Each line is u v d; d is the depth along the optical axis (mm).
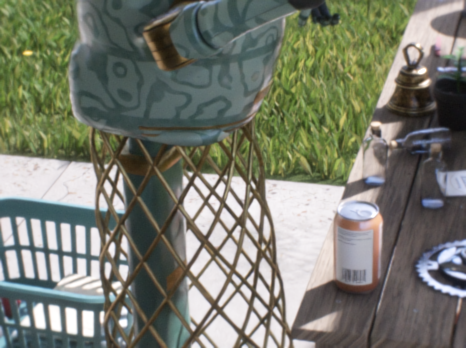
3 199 3307
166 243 2158
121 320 3137
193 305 3302
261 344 3137
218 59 1962
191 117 2044
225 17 1800
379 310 1726
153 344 2357
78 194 3872
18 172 4017
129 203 2236
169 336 2358
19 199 3304
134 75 2015
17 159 4100
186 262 2361
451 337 1681
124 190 2233
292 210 3741
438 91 2191
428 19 2714
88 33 2043
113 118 2084
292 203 3779
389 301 1745
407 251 1862
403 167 2103
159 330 2341
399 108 2281
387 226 1929
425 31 2652
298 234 3614
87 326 3063
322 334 1689
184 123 2056
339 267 1745
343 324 1699
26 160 4091
